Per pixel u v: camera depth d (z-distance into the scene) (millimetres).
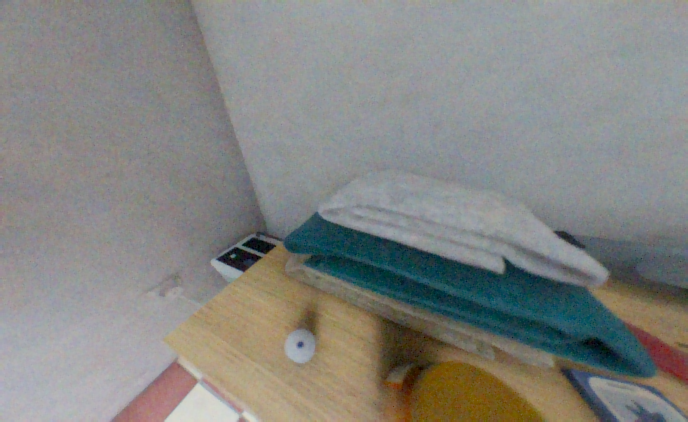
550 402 146
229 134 473
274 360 163
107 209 321
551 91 220
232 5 292
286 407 137
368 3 231
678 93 187
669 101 192
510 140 266
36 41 210
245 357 164
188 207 451
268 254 295
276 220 725
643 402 141
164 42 303
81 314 345
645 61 182
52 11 212
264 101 386
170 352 584
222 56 356
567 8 180
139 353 486
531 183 291
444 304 145
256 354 167
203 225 510
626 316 220
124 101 289
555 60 203
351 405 139
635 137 217
